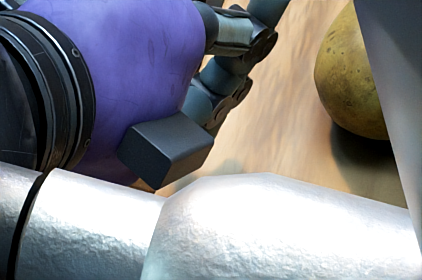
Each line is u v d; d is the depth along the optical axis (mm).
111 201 262
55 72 366
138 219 259
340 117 555
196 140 412
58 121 365
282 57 628
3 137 347
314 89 612
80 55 384
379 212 256
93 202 260
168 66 406
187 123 418
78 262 255
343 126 562
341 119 556
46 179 264
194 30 410
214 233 247
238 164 565
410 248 247
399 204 560
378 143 589
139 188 1759
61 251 256
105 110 392
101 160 408
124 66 394
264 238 245
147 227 258
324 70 556
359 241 247
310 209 252
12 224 259
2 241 259
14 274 263
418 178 196
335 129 592
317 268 242
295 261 243
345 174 570
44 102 360
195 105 475
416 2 158
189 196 258
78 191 263
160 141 400
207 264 245
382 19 167
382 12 167
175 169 400
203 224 250
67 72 372
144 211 261
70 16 390
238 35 454
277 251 243
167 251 250
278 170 565
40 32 376
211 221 250
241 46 457
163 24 401
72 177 267
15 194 262
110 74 390
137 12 396
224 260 244
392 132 199
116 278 255
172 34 403
